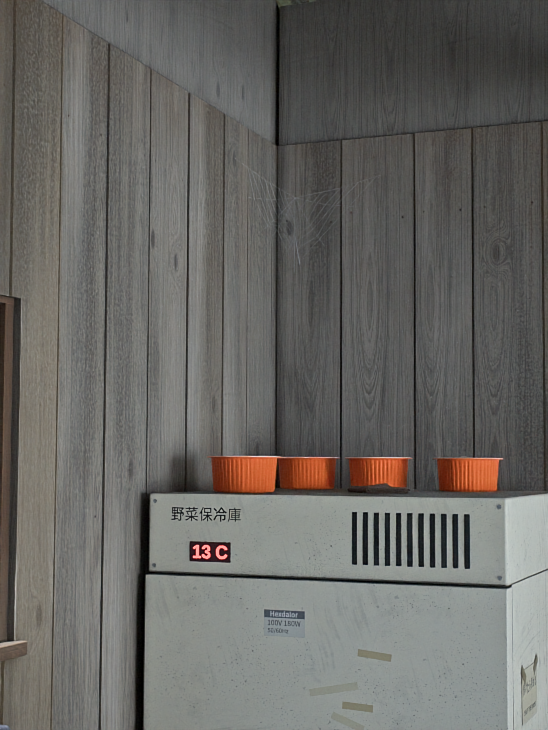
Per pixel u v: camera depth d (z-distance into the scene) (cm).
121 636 258.3
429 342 323.5
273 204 339.9
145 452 269.7
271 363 336.1
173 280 283.8
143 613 267.3
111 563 255.1
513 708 239.1
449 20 328.6
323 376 333.5
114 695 255.1
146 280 271.9
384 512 246.6
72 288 243.8
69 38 245.2
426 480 321.3
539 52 319.4
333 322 333.5
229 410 309.9
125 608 260.1
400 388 325.7
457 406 319.7
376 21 335.9
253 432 323.6
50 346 235.9
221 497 259.4
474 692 236.9
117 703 256.1
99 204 254.3
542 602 268.4
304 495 254.5
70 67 245.2
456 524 241.3
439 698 239.2
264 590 253.5
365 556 247.4
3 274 222.6
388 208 330.2
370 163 332.8
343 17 339.4
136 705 263.6
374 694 243.9
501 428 315.3
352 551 248.4
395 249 328.7
